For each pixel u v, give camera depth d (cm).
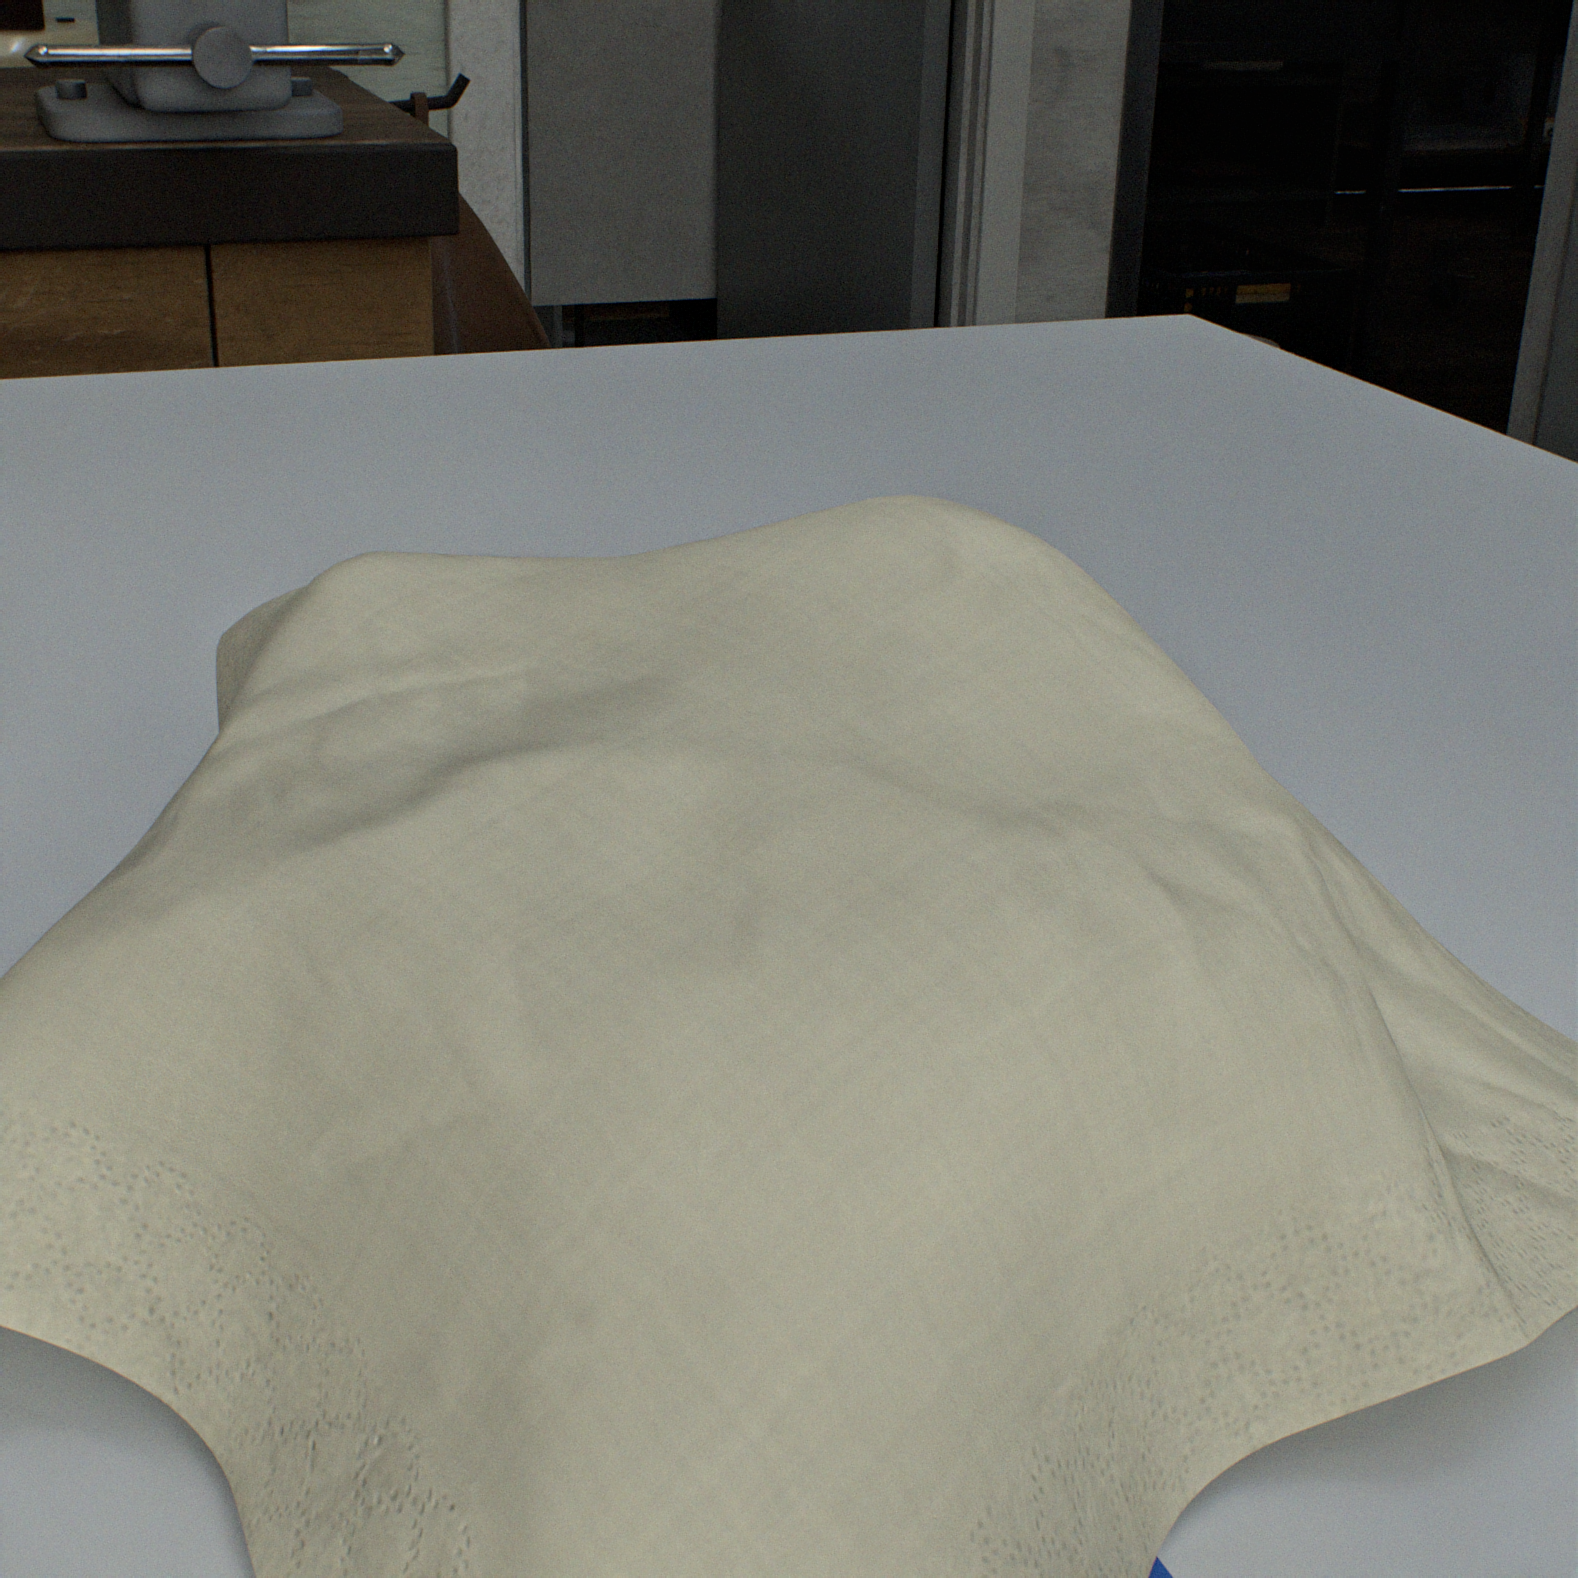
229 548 69.1
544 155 439.7
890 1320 27.2
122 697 57.5
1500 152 670.3
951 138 347.0
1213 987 30.8
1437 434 86.4
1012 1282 28.3
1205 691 60.1
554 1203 27.7
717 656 35.2
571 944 29.5
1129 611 66.0
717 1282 27.0
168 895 31.8
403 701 35.4
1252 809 34.6
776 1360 26.6
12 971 32.5
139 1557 29.6
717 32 442.2
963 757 33.5
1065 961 29.9
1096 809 32.8
